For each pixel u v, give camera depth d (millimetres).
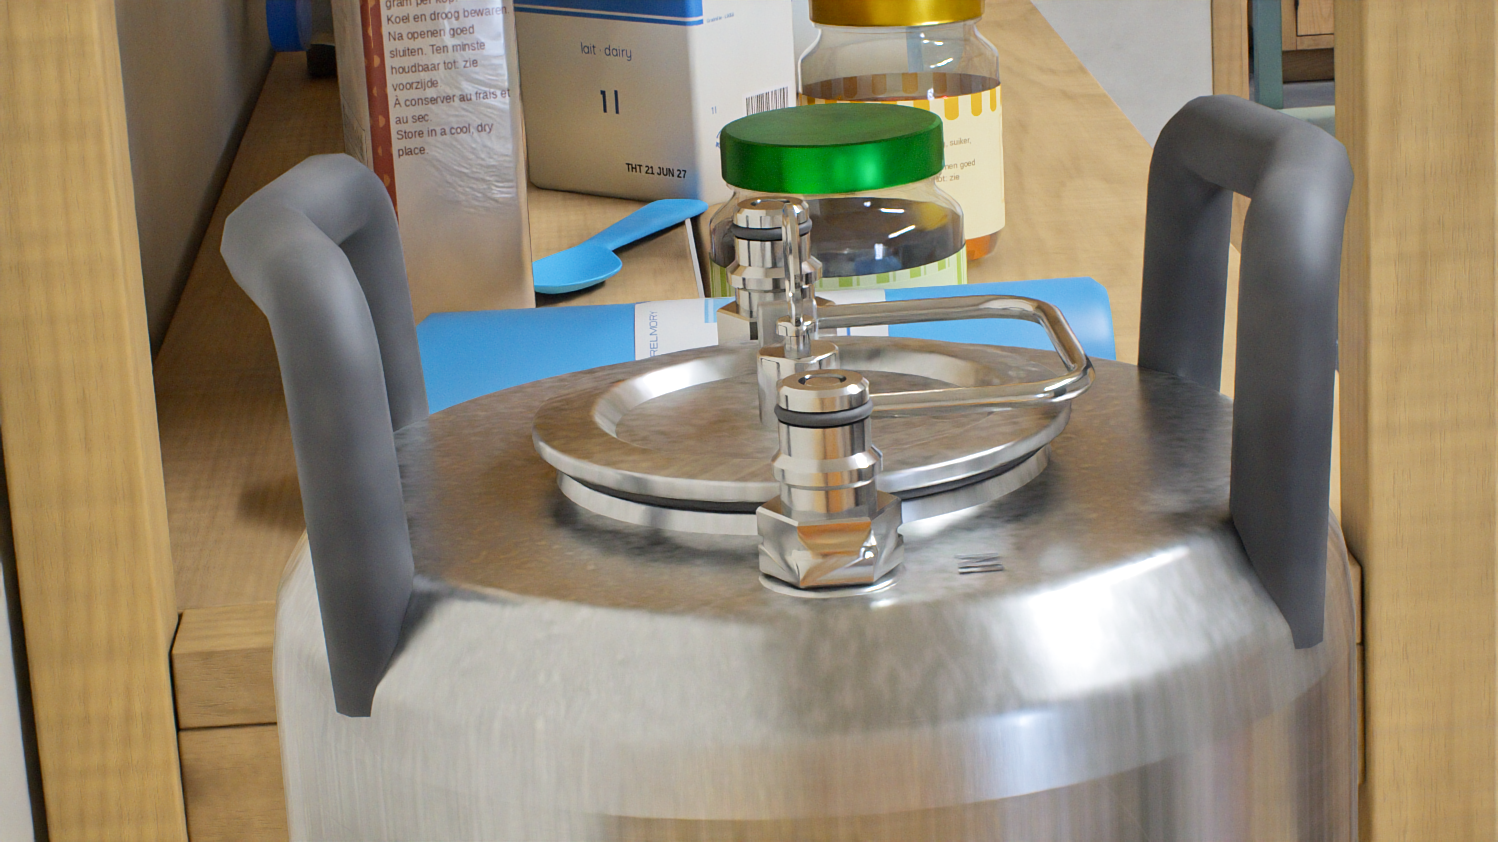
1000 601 627
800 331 699
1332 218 653
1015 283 1007
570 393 722
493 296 1155
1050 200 1376
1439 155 913
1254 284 650
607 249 1295
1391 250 919
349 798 663
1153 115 2711
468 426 746
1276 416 651
